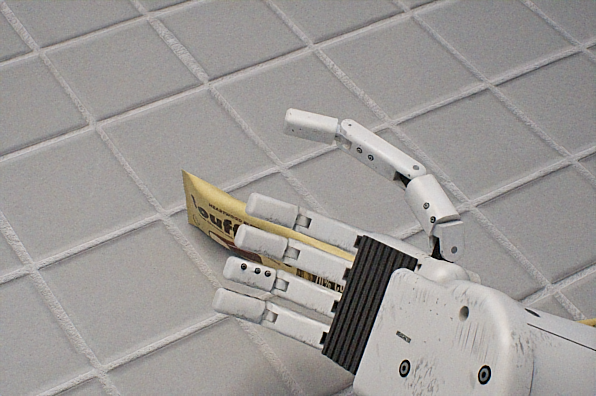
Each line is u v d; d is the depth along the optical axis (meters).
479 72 1.073
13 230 0.913
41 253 0.899
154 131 0.996
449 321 0.561
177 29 1.088
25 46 1.059
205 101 1.025
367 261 0.710
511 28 1.120
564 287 0.908
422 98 1.045
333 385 0.835
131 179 0.957
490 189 0.974
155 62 1.056
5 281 0.879
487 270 0.915
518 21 1.127
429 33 1.107
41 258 0.896
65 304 0.868
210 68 1.055
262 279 0.747
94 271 0.891
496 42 1.104
